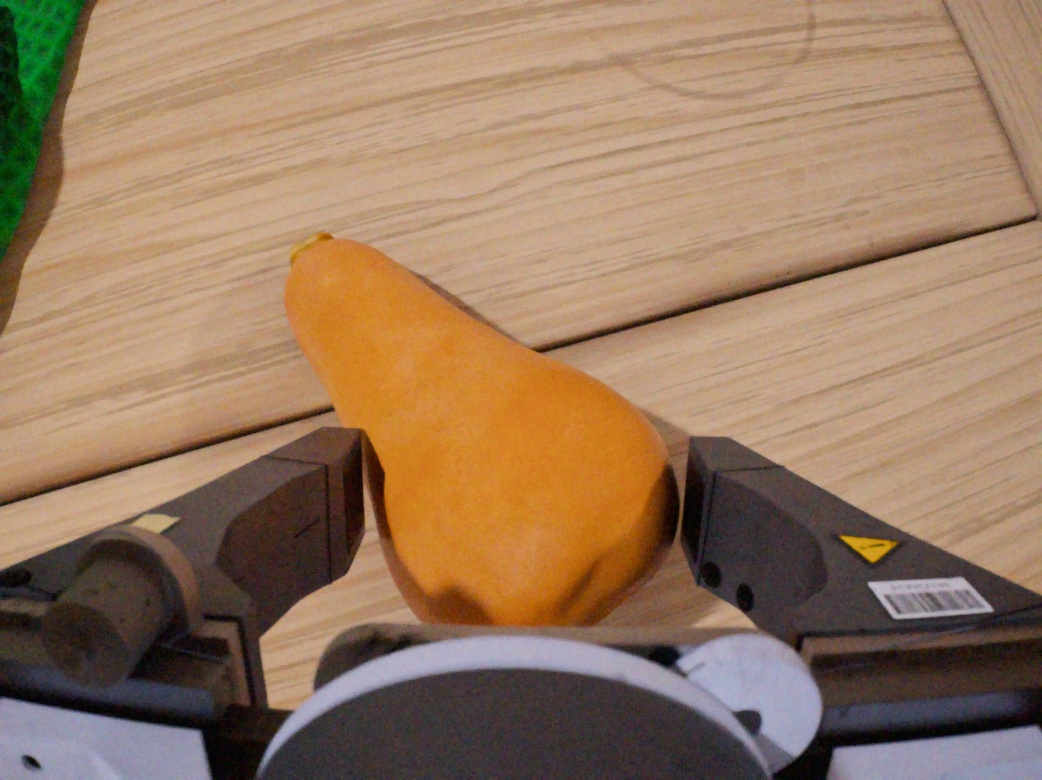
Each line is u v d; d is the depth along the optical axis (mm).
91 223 214
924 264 237
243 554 129
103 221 214
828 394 227
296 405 212
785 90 242
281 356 214
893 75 248
